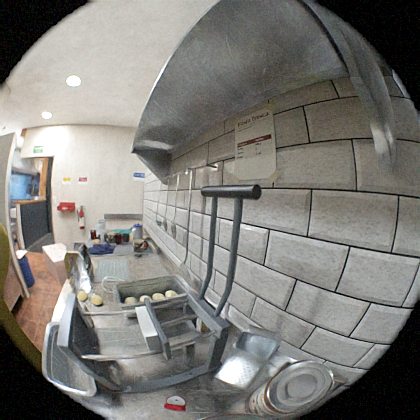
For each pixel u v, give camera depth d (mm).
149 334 172
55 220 1930
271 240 328
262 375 176
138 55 826
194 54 201
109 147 2468
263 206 353
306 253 246
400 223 69
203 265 589
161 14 336
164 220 850
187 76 283
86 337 147
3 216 445
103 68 856
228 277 256
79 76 801
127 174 2753
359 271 136
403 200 63
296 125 258
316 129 217
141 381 144
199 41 160
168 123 577
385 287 69
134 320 401
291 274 271
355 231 158
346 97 133
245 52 180
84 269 568
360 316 95
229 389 143
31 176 2926
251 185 217
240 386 146
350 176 168
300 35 79
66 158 1968
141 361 222
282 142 298
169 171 965
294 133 266
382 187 108
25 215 1617
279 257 304
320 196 227
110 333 191
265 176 344
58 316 238
